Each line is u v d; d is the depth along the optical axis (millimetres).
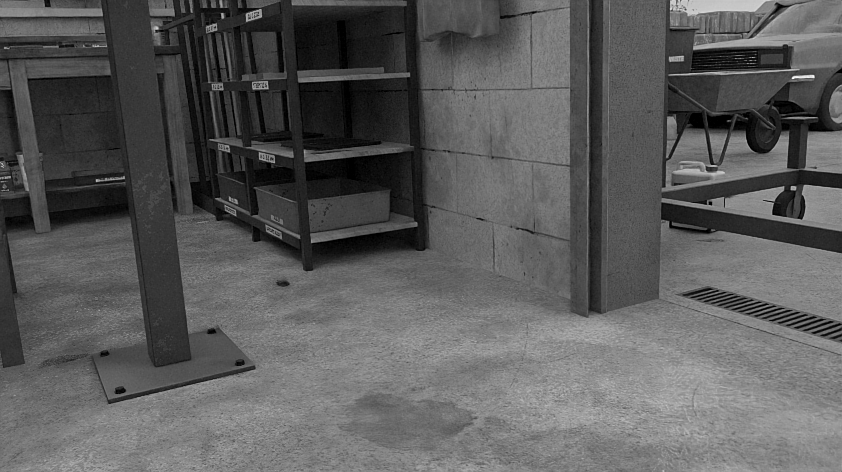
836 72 7201
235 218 3847
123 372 1802
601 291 2080
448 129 2709
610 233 2067
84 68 3669
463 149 2641
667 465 1292
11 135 4174
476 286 2424
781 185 2917
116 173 3933
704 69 7222
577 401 1556
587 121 1951
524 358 1801
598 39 1945
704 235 2980
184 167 3987
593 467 1297
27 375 1844
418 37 2798
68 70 3635
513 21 2282
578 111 1974
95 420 1575
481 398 1592
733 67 6911
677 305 2139
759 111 5338
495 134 2453
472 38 2487
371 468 1329
